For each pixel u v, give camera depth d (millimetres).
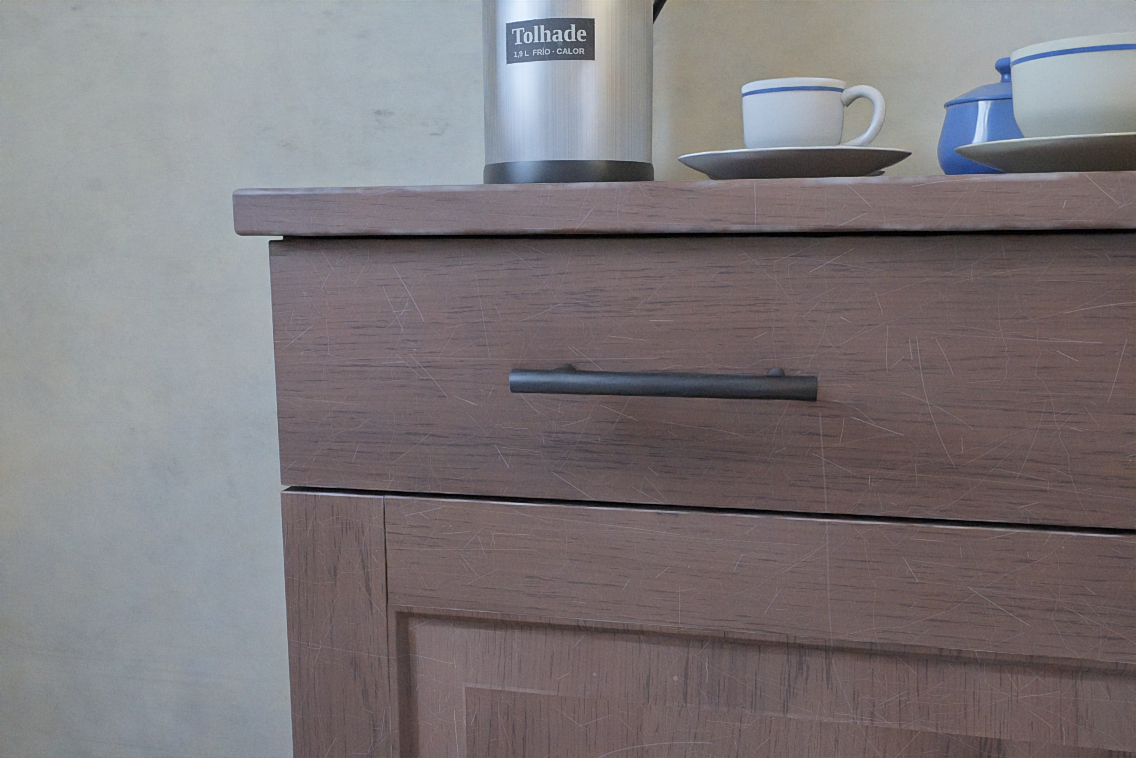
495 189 530
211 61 1038
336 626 603
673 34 934
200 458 1108
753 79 925
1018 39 873
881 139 908
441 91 990
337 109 1016
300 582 604
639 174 795
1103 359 490
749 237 518
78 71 1073
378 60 999
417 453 576
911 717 538
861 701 544
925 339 506
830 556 533
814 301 516
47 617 1183
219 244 1066
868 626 534
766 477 534
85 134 1082
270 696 1133
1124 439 493
